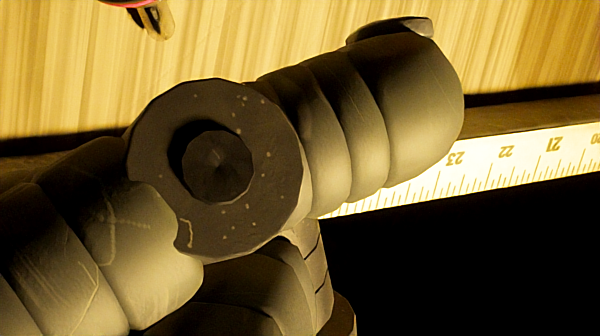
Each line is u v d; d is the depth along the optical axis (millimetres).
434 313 1438
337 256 810
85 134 297
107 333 93
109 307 92
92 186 93
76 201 92
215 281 110
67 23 278
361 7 336
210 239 95
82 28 281
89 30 283
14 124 283
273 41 321
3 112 279
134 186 94
